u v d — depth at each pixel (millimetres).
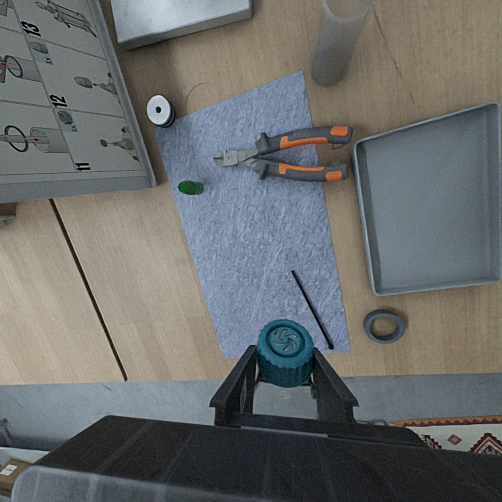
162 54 308
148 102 329
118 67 310
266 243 343
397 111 266
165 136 335
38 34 256
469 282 282
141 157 339
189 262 383
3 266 490
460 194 271
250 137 309
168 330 432
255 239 345
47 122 258
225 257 364
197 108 316
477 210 271
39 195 249
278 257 344
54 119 263
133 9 286
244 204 335
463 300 303
